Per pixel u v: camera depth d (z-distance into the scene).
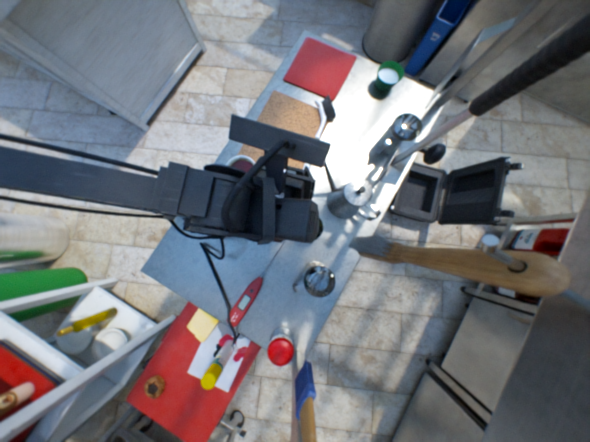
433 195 1.276
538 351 0.104
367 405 1.212
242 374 0.843
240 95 1.503
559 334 0.101
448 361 1.108
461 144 1.429
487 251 0.096
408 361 1.242
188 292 0.486
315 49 0.565
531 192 1.376
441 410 1.001
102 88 1.117
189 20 1.320
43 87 1.534
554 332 0.103
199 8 1.613
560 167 1.397
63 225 1.361
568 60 0.156
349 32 1.565
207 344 0.859
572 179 1.384
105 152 1.455
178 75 1.458
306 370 0.258
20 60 1.569
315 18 1.586
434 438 0.963
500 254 0.097
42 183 0.152
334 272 0.488
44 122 1.494
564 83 1.312
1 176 0.145
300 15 1.592
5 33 0.903
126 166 0.216
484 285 1.164
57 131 1.483
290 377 1.238
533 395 0.098
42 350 0.753
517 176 1.392
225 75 1.528
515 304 0.972
